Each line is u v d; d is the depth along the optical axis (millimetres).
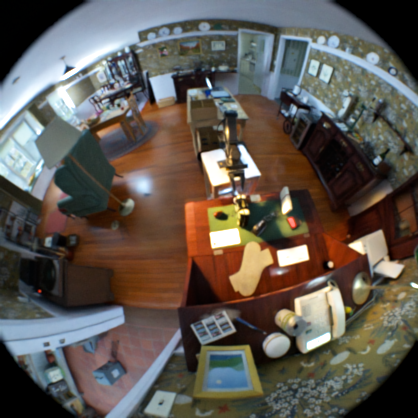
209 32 1481
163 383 225
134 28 881
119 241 1594
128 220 1714
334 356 180
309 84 1564
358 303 303
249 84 3855
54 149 543
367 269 369
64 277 706
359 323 254
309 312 319
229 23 1250
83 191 1169
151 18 675
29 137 1496
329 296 326
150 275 1414
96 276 1127
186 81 2482
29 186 1777
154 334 1114
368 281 324
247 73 4142
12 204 1089
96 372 532
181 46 1789
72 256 1469
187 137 2350
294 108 2335
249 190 1140
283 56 1947
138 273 1427
